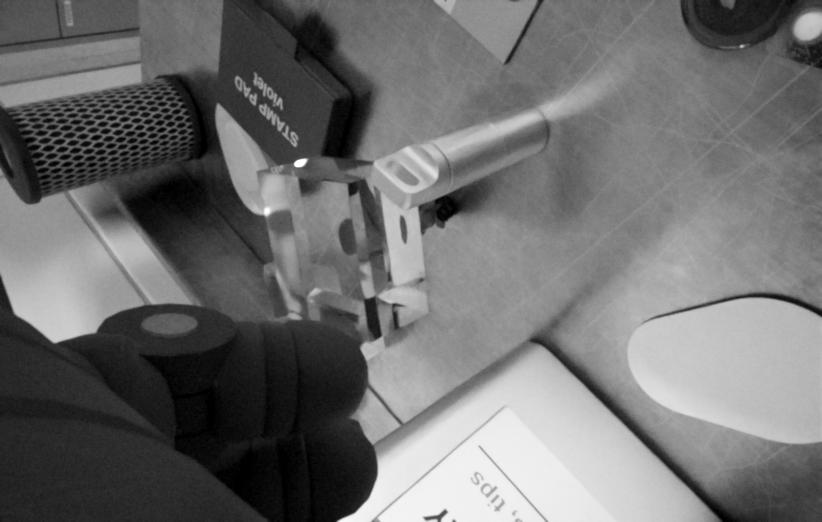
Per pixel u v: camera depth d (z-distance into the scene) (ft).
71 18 5.656
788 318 0.651
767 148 0.609
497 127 0.720
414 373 1.212
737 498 0.791
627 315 0.803
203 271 1.420
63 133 1.238
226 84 1.196
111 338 0.276
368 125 1.023
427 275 1.065
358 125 1.042
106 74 1.883
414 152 0.657
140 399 0.260
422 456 0.721
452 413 0.776
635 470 0.812
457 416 0.775
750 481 0.768
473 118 0.859
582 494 0.757
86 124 1.271
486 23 0.776
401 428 0.755
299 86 1.031
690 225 0.696
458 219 0.958
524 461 0.761
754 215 0.643
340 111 1.016
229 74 1.174
